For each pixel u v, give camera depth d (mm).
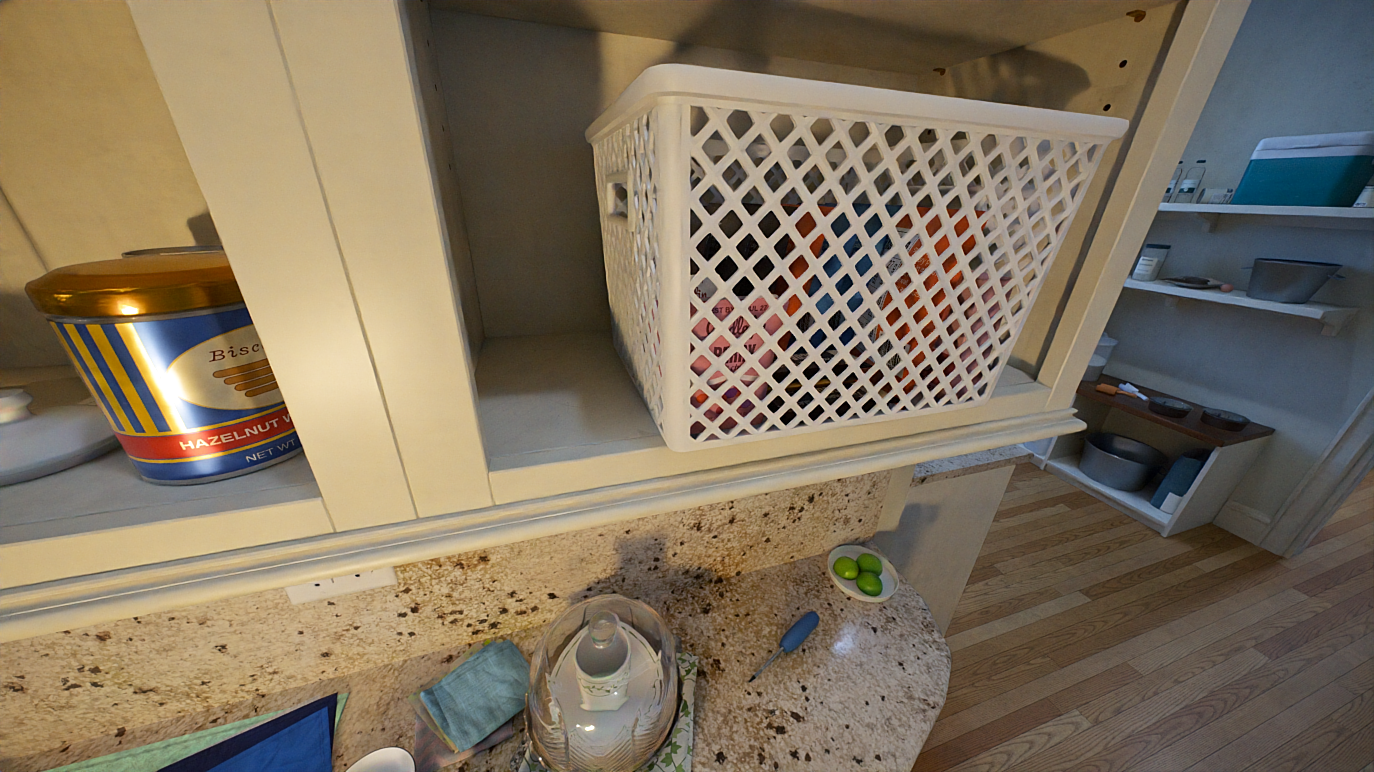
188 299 230
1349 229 1921
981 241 302
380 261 214
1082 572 2064
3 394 266
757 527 807
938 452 395
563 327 552
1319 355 2030
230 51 171
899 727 609
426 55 363
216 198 187
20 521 228
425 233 216
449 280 228
